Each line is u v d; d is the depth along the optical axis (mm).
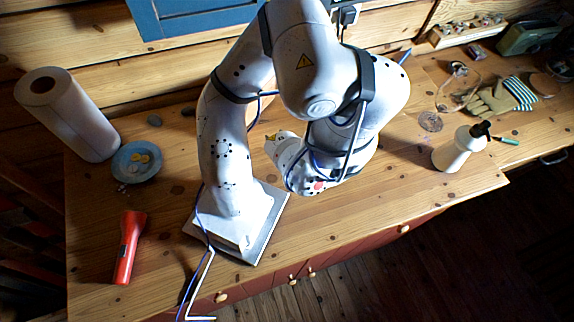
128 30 620
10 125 720
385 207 710
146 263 624
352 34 856
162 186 707
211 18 558
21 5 517
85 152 681
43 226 915
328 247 659
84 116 613
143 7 498
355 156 444
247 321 1332
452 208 1640
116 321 572
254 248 637
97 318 572
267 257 642
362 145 413
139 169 720
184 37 678
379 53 972
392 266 1477
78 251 628
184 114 798
